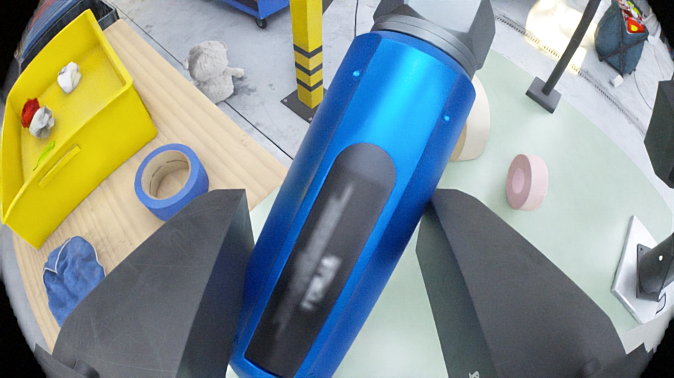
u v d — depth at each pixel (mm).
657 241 362
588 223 379
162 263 68
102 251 408
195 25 1972
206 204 90
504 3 2324
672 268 238
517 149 434
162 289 61
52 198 379
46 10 952
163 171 468
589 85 1878
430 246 93
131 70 604
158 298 59
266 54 1798
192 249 73
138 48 644
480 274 67
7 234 1125
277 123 1545
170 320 55
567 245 363
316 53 1320
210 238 77
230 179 478
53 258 356
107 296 57
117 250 411
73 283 344
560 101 495
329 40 1875
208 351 60
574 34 369
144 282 62
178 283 63
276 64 1754
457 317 68
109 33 693
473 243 77
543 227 375
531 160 343
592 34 2329
